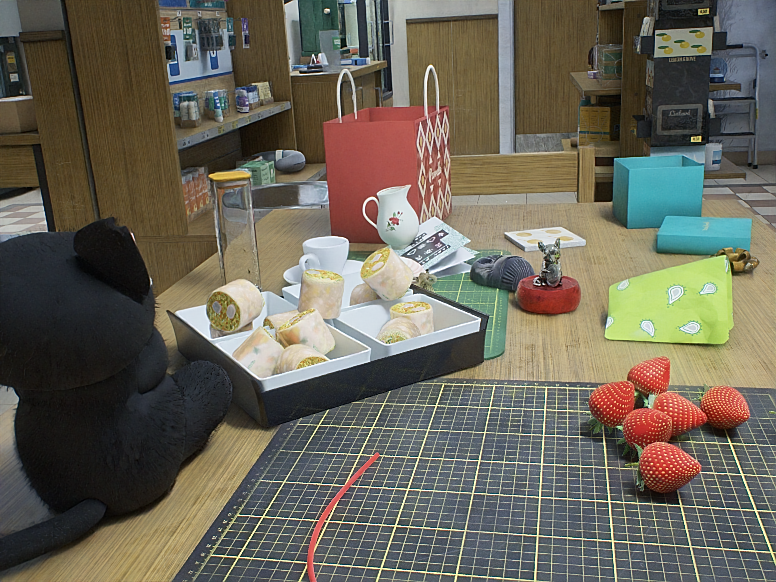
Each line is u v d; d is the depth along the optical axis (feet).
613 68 10.145
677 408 2.257
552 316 3.322
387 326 2.820
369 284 3.038
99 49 8.904
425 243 4.072
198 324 3.165
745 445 2.248
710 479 2.096
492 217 5.054
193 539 1.983
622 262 3.988
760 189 17.358
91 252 1.736
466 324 2.815
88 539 2.008
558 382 2.701
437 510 2.029
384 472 2.216
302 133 13.915
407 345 2.709
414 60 20.535
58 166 9.333
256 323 3.284
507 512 2.004
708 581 1.724
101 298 1.744
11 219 18.719
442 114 4.887
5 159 9.552
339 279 2.897
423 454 2.297
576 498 2.046
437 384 2.738
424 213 4.587
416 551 1.876
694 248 4.039
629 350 2.944
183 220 9.352
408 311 2.975
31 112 9.733
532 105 20.947
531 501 2.044
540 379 2.750
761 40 19.212
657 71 8.691
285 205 7.535
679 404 2.264
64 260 1.757
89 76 9.013
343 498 2.105
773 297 3.393
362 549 1.894
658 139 8.895
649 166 4.865
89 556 1.942
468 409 2.549
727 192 17.257
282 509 2.072
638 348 2.957
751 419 2.387
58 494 2.023
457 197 18.323
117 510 2.057
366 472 2.221
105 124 9.150
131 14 8.735
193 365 2.365
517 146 21.309
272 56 13.441
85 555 1.946
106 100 9.065
